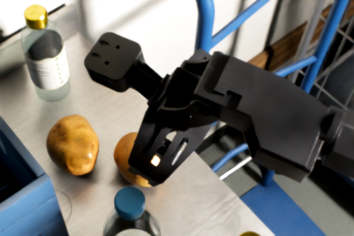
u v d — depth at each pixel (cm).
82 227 80.1
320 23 168.6
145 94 57.1
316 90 175.9
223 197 82.1
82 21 99.9
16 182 71.4
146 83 57.2
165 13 115.1
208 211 81.0
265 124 46.8
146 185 79.6
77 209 81.4
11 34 90.7
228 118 49.5
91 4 98.2
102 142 86.7
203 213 80.9
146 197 82.2
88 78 92.5
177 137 59.2
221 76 48.2
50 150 80.5
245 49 152.6
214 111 48.9
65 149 78.8
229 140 187.8
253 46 154.6
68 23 93.9
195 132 59.8
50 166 84.8
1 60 89.7
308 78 129.5
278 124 46.8
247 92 47.7
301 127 46.7
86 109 89.6
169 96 53.2
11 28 89.7
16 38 89.1
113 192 82.6
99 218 80.7
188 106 49.7
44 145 86.6
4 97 90.9
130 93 91.0
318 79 173.6
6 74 92.9
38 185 53.5
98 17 102.0
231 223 80.1
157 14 113.5
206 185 83.0
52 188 55.3
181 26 122.7
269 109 47.3
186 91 53.1
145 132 58.6
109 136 87.2
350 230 172.1
